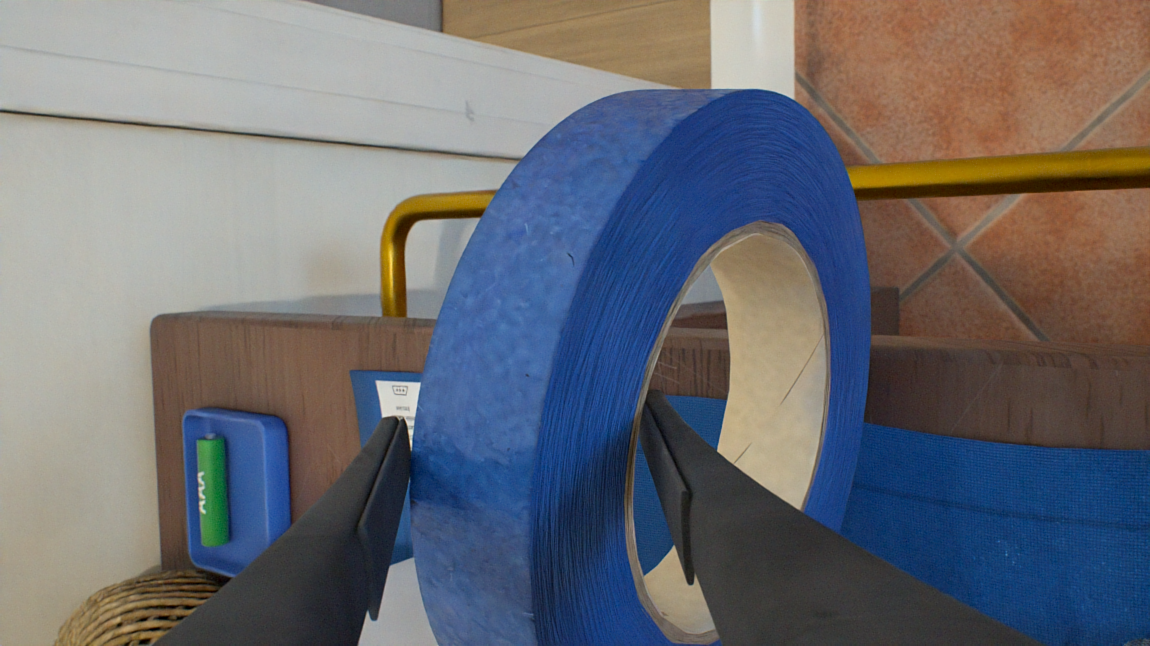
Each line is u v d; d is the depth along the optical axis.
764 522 0.108
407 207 0.444
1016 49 0.921
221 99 0.466
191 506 0.402
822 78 1.033
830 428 0.224
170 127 0.459
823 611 0.088
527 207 0.153
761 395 0.228
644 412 0.156
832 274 0.214
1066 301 0.909
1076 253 0.902
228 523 0.402
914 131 0.981
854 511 0.244
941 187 0.307
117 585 0.382
